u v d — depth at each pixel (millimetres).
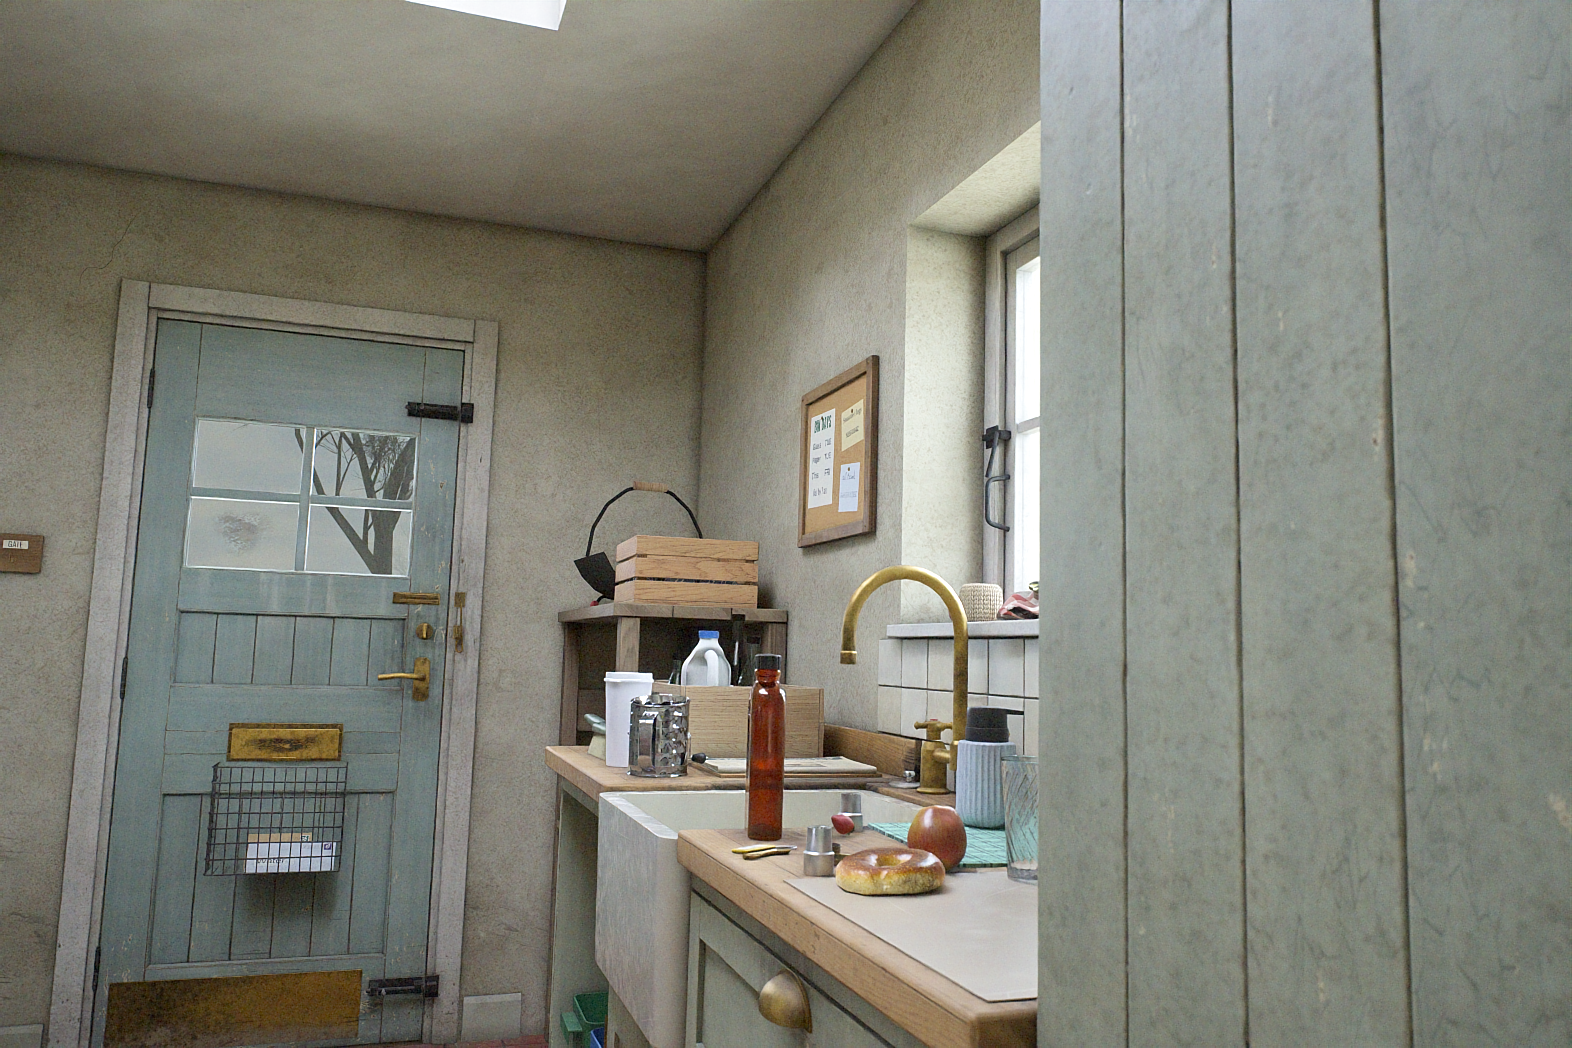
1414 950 457
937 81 2177
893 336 2294
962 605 2016
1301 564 527
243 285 3310
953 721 1807
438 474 3436
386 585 3358
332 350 3374
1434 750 455
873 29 2400
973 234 2301
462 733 3362
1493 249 444
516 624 3462
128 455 3157
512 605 3463
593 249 3654
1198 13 623
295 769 3232
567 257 3624
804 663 2655
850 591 2420
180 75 2683
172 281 3250
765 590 2963
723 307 3534
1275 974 526
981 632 1818
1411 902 460
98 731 3067
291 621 3277
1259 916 538
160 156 3139
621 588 2904
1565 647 407
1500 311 440
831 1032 961
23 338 3118
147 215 3247
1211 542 586
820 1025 985
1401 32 493
